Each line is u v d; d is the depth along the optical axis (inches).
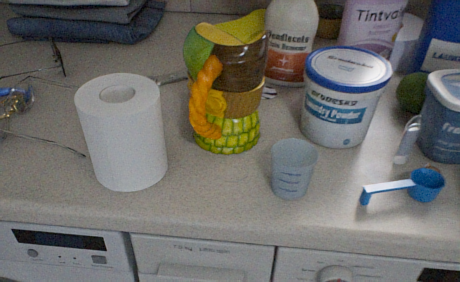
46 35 32.72
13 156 23.67
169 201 21.24
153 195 21.53
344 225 20.16
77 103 19.14
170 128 25.55
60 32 32.35
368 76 21.73
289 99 27.84
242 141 23.42
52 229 24.21
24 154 23.79
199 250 23.98
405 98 25.63
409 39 28.98
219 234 20.84
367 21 25.25
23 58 31.68
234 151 23.69
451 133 21.85
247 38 31.08
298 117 26.40
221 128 23.02
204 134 21.65
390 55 27.75
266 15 26.32
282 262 23.91
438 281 23.46
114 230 21.63
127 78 20.71
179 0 36.97
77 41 33.22
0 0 38.83
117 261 25.77
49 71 30.33
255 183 22.18
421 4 34.93
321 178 22.47
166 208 20.90
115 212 20.84
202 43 20.28
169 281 24.87
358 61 22.85
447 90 21.60
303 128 24.85
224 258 24.28
